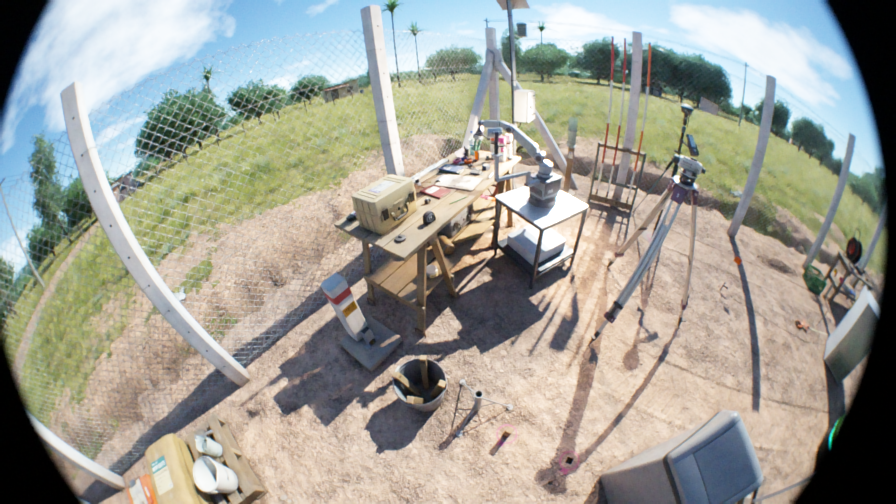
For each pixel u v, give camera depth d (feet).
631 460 2.214
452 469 3.087
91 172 1.283
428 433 3.706
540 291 6.270
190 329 3.226
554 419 3.576
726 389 2.459
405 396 4.163
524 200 6.285
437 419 3.933
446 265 5.490
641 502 1.244
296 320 6.118
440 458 3.281
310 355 5.211
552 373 4.388
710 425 1.139
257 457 2.925
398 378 3.886
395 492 2.743
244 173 18.587
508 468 2.972
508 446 3.323
